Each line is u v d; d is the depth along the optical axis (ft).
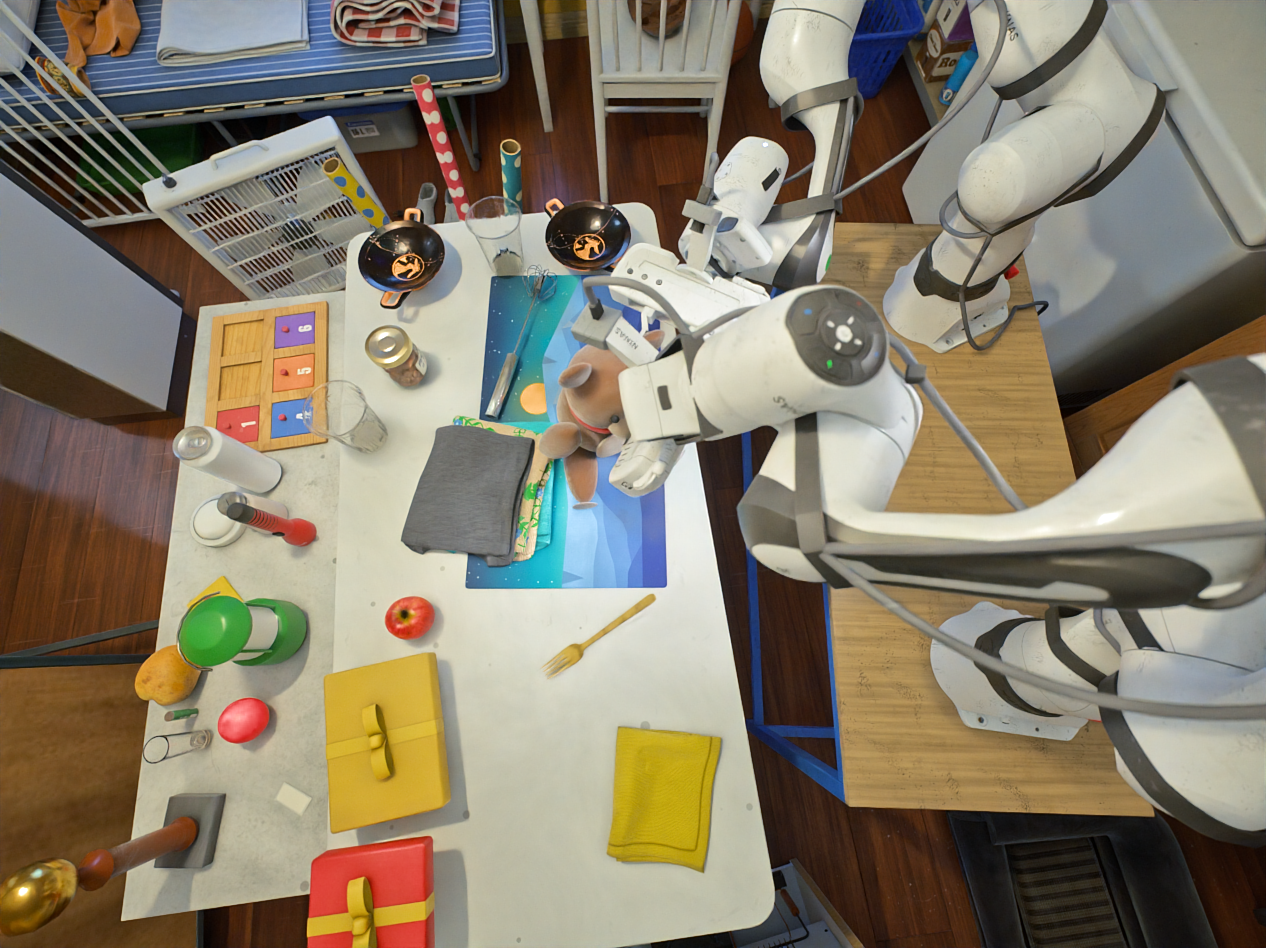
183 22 5.360
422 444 3.025
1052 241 4.433
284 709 2.739
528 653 2.684
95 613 5.142
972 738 2.554
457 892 2.384
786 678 4.908
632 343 1.601
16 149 6.643
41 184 6.727
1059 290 4.425
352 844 2.444
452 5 5.501
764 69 2.302
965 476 2.944
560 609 2.746
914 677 2.638
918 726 2.572
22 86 5.279
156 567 5.269
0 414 5.781
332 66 5.328
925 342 3.174
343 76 5.379
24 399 5.832
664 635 2.703
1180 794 1.439
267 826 2.583
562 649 2.688
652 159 6.750
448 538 2.781
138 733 3.801
